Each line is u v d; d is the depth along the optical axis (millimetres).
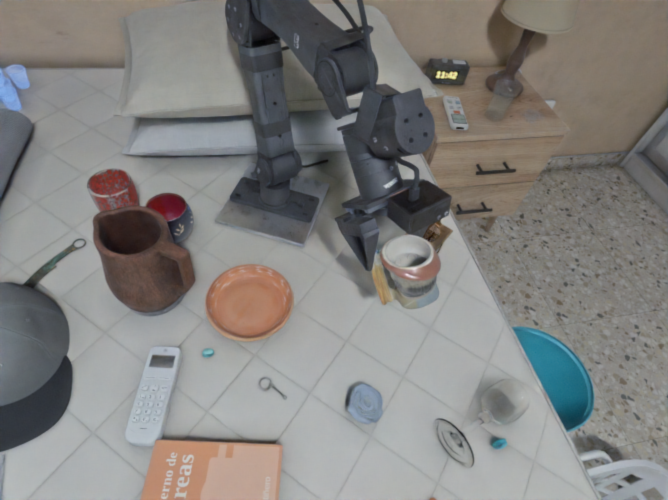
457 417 703
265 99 741
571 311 1563
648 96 1832
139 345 725
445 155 1298
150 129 940
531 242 1757
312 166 1051
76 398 663
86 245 840
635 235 1843
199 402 677
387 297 666
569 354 1159
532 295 1590
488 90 1424
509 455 675
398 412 699
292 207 931
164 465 592
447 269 893
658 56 1672
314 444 656
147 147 939
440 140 1244
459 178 1396
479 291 866
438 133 1247
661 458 1269
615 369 1434
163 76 824
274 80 733
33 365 634
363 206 553
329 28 559
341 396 705
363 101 495
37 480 593
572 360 1153
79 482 596
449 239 946
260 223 907
